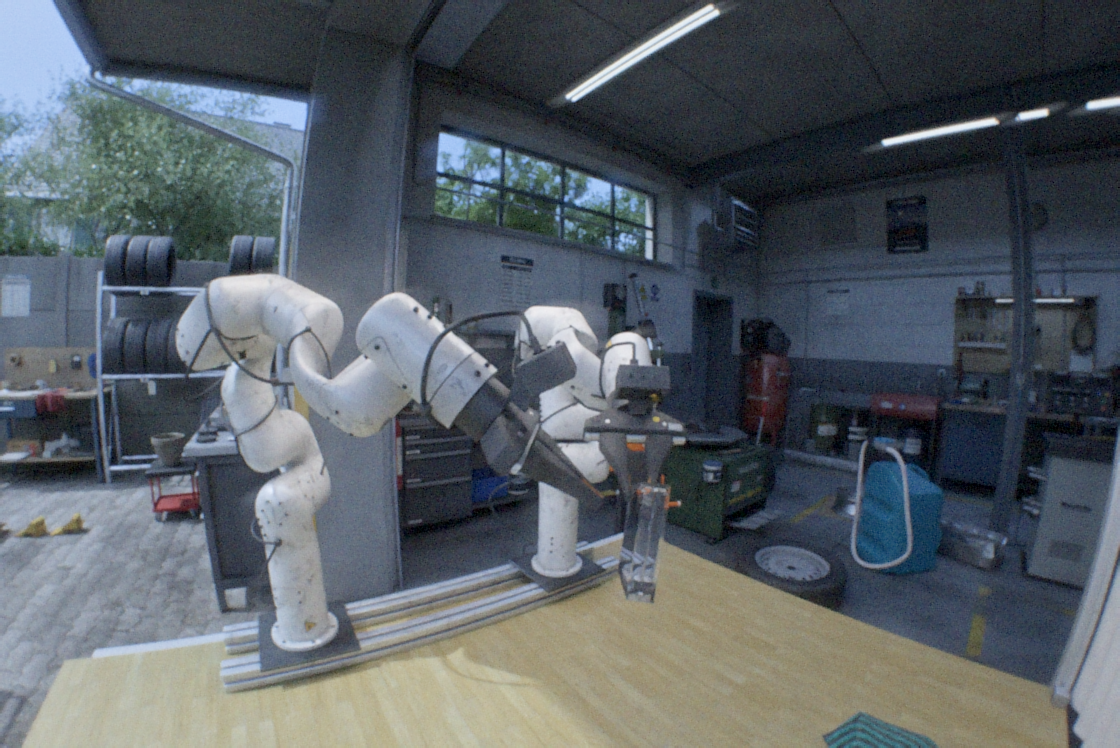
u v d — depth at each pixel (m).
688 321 4.922
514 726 0.562
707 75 2.903
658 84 3.107
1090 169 2.457
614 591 0.978
